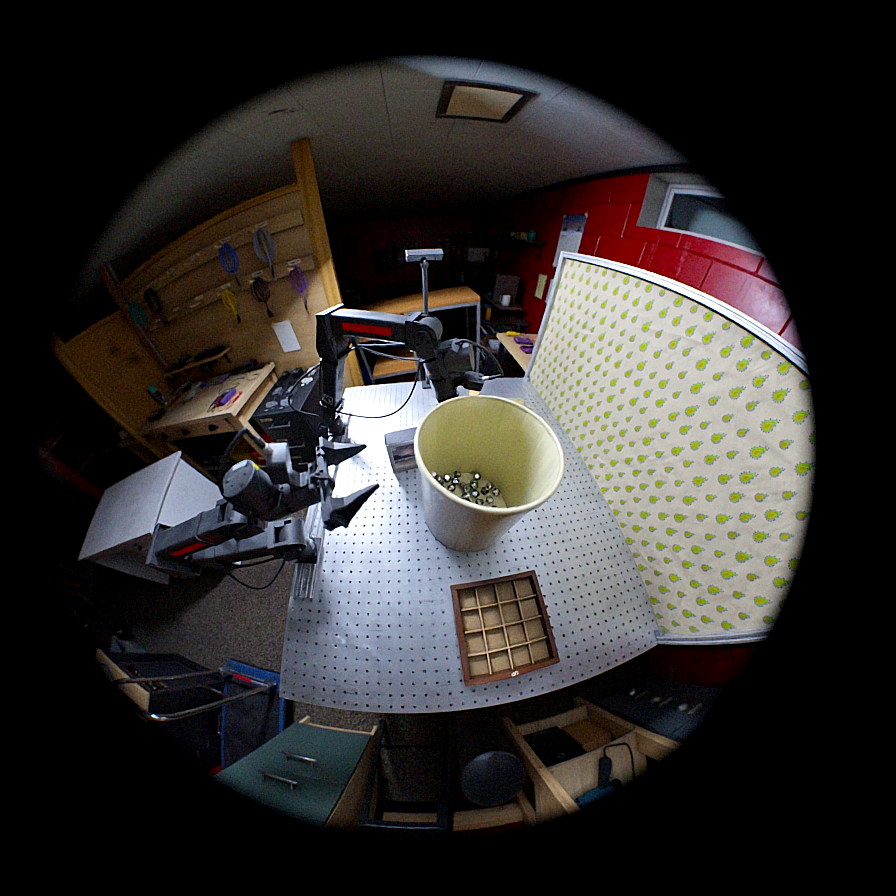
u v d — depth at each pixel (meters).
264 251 0.794
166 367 1.163
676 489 0.323
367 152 0.661
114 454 2.070
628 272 0.339
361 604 0.424
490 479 0.605
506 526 0.331
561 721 0.537
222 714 0.495
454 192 1.557
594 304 0.496
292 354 1.320
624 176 0.490
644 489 0.412
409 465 0.646
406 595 0.437
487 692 0.297
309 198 0.640
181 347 1.086
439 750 0.572
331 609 0.415
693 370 0.263
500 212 1.932
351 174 0.927
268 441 1.685
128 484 0.780
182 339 1.044
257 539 0.361
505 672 0.302
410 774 0.484
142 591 0.920
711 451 0.243
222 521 0.271
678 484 0.318
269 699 0.611
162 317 0.861
